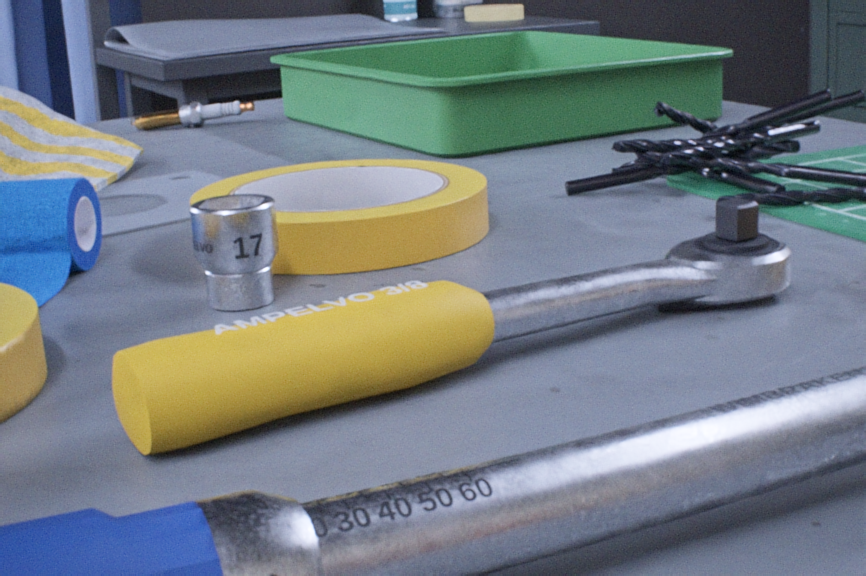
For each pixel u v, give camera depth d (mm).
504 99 585
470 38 804
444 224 404
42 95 3241
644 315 336
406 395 286
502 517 184
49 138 602
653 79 629
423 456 252
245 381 257
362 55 767
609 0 2694
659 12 2768
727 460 200
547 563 206
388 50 776
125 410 255
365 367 272
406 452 255
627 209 462
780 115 486
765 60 2956
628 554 207
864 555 200
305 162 594
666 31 2790
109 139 609
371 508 180
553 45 795
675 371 292
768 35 2942
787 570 198
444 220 404
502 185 516
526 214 462
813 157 537
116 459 257
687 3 2800
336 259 391
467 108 576
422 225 398
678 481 196
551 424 265
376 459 252
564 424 265
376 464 250
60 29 3815
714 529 214
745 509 220
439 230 403
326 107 684
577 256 399
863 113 2070
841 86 2105
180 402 249
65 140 603
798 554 203
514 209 471
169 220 477
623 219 446
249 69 1828
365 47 767
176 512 172
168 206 504
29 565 156
